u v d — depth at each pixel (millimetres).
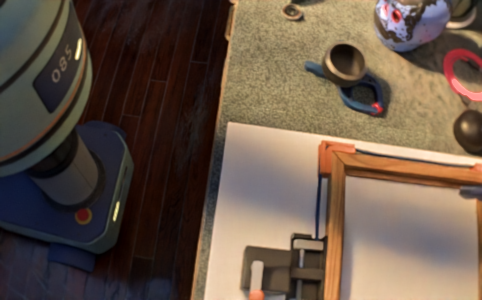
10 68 452
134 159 1425
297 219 503
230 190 510
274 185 518
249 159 528
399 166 522
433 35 579
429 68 625
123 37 1623
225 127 550
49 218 1075
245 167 524
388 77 608
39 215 1075
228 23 1050
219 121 553
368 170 526
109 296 1232
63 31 538
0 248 1244
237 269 473
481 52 656
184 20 1682
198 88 1559
